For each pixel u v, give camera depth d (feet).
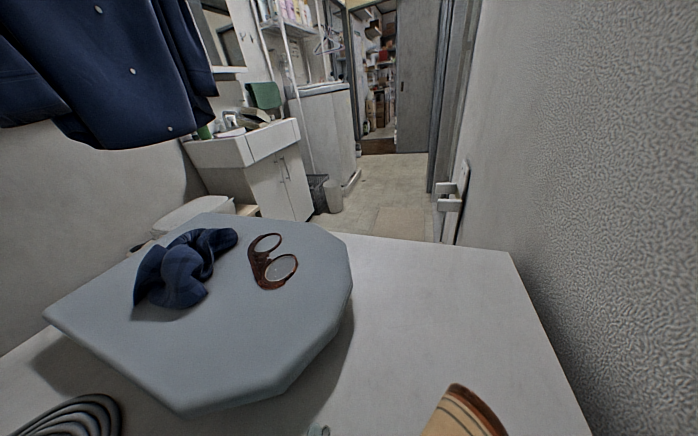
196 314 0.642
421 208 5.697
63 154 2.477
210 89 2.089
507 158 1.037
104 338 0.619
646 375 0.373
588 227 0.522
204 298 0.693
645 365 0.376
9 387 0.677
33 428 0.555
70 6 1.273
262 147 3.741
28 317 2.329
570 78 0.627
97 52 1.390
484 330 0.608
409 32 7.704
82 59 1.314
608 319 0.452
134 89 1.574
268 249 0.870
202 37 3.508
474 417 0.362
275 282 0.694
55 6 1.221
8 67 1.082
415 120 9.226
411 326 0.649
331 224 5.767
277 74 5.935
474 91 1.838
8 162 2.150
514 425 0.442
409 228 5.027
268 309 0.618
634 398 0.390
